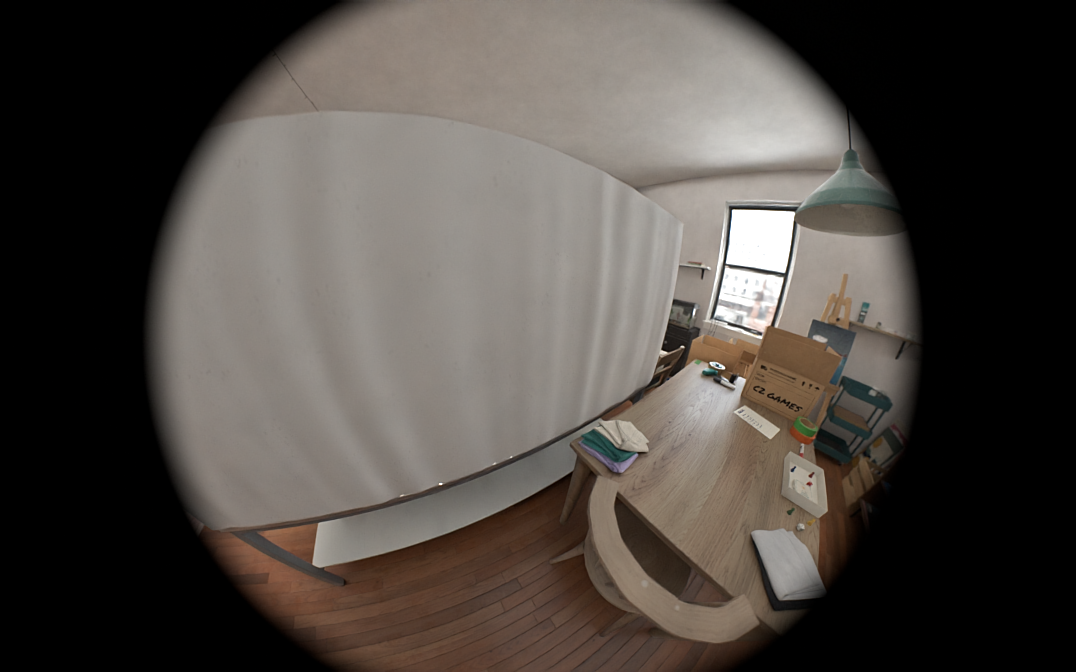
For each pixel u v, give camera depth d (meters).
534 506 0.970
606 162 1.920
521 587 0.558
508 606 0.476
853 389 0.587
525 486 0.905
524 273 0.396
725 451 0.498
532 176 0.328
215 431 0.125
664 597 0.157
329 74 0.397
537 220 0.369
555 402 0.596
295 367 0.215
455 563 0.633
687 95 0.682
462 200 0.287
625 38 0.421
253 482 0.174
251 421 0.174
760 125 0.624
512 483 0.919
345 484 0.308
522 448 0.590
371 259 0.248
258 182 0.108
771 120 0.531
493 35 0.461
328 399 0.262
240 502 0.150
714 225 1.761
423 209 0.261
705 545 0.258
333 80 0.449
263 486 0.189
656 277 0.691
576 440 0.627
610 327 0.615
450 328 0.354
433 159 0.236
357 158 0.179
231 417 0.148
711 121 0.823
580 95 0.928
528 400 0.524
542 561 0.677
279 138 0.101
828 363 0.399
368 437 0.323
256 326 0.164
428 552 0.657
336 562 0.378
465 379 0.406
